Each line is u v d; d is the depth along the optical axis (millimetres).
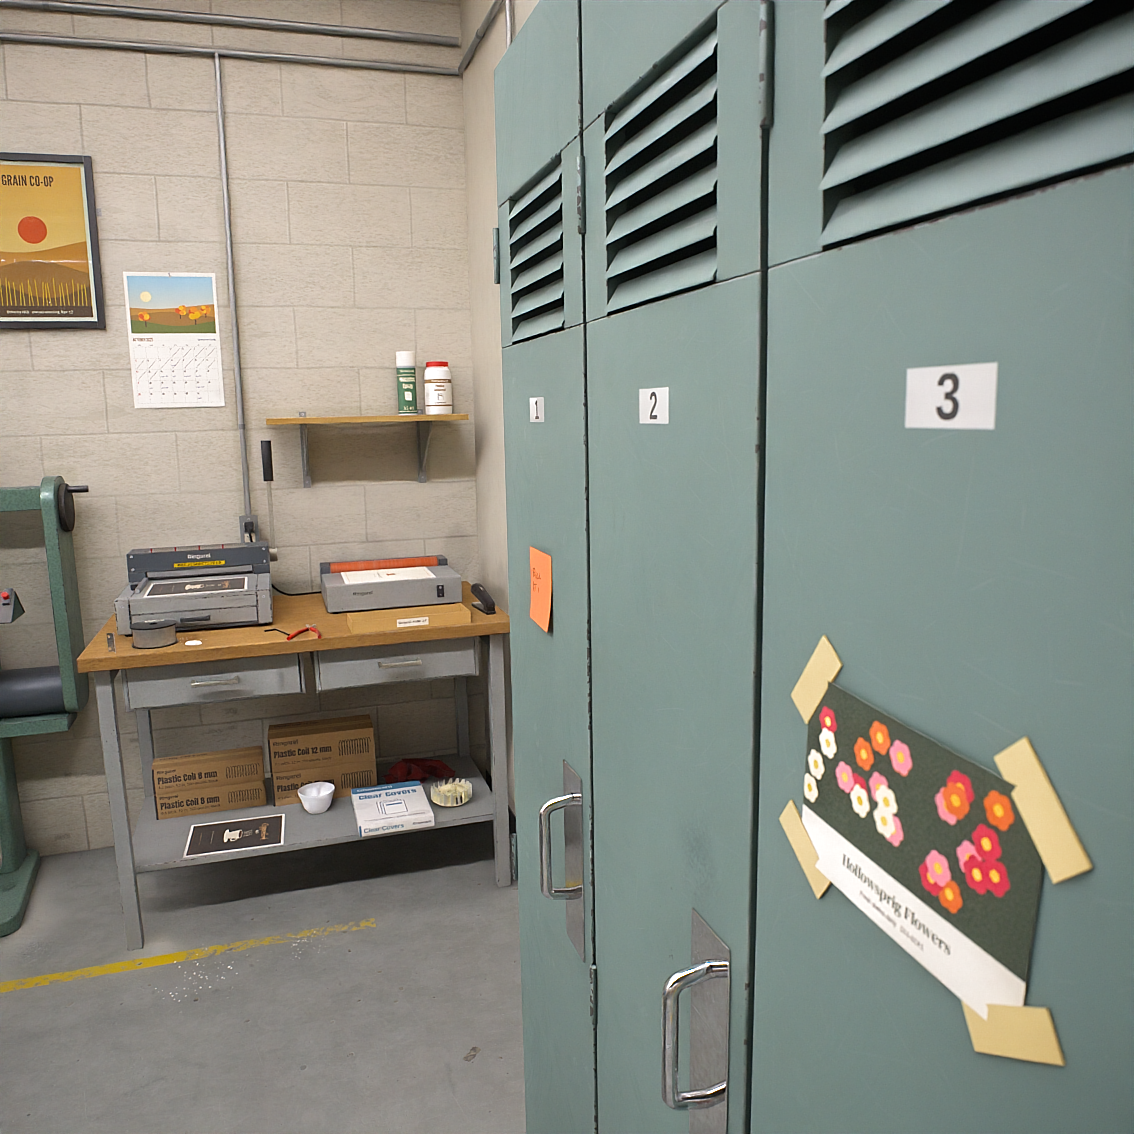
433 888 2811
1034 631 319
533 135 844
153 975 2377
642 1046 735
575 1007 916
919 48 364
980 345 334
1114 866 293
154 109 2805
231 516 3067
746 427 505
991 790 341
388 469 3207
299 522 3140
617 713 737
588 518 780
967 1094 367
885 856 407
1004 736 336
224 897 2771
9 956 2463
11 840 2821
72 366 2847
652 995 705
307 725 2995
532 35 826
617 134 678
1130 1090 291
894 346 380
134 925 2483
